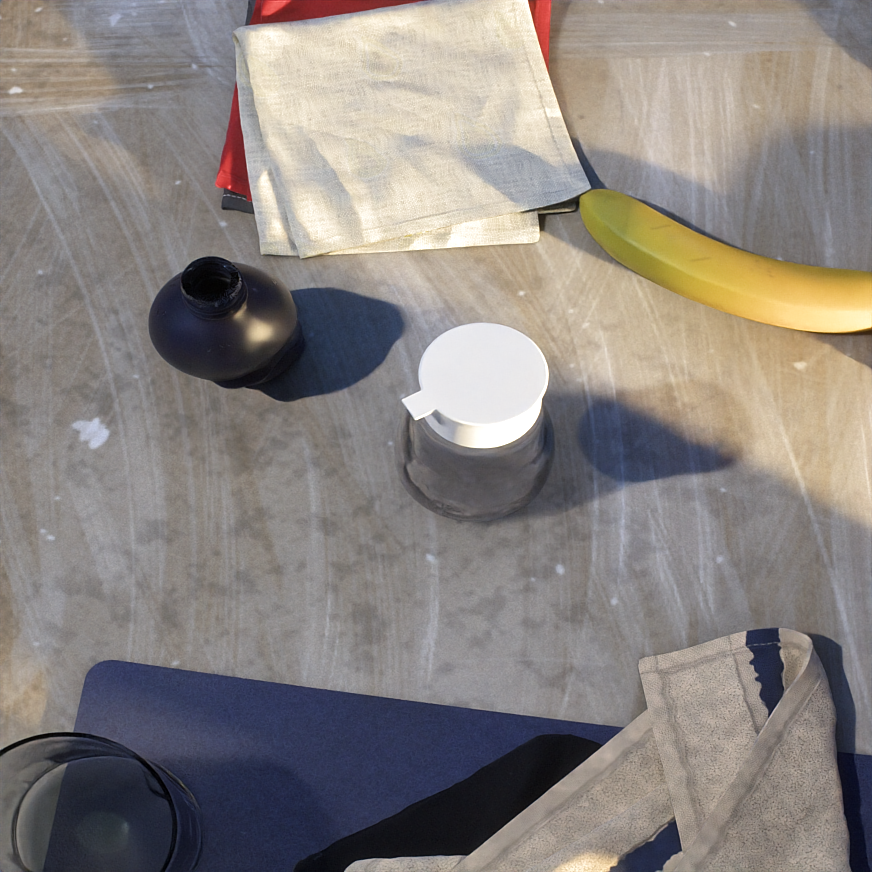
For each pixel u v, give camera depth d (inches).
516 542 30.18
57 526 30.25
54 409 30.93
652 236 30.74
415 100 32.32
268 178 31.80
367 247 31.82
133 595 29.87
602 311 31.53
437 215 31.69
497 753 28.93
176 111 32.82
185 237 31.98
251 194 31.83
